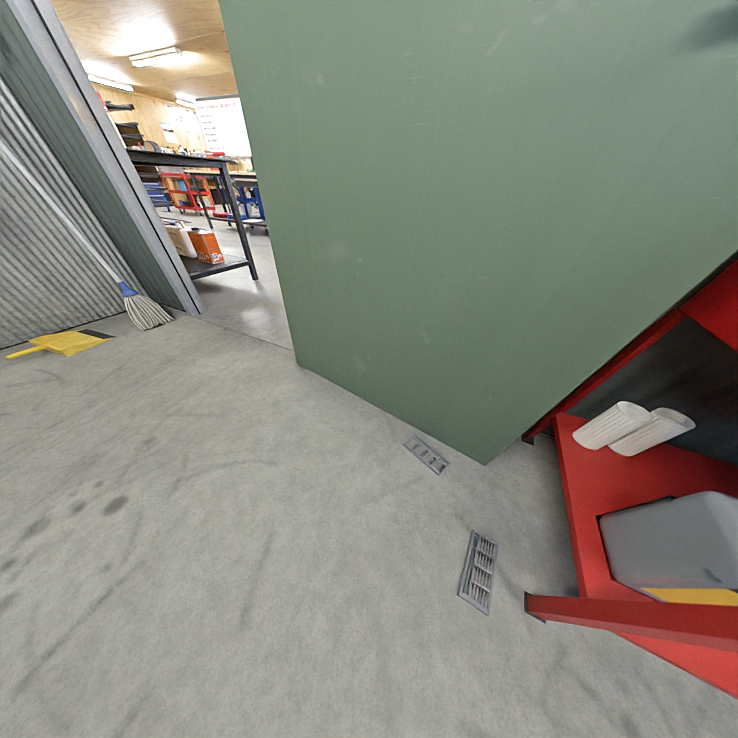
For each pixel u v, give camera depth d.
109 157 0.971
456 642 0.471
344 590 0.525
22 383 0.988
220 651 0.450
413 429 0.882
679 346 0.546
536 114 0.302
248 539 0.592
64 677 0.420
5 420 0.841
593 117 0.279
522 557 0.585
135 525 0.606
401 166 0.422
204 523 0.615
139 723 0.388
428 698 0.418
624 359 0.550
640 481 0.570
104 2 2.751
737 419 0.591
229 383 1.039
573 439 0.661
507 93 0.306
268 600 0.507
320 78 0.417
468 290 0.478
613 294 0.356
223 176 1.536
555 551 0.598
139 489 0.675
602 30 0.246
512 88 0.301
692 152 0.255
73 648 0.446
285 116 0.493
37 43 0.754
